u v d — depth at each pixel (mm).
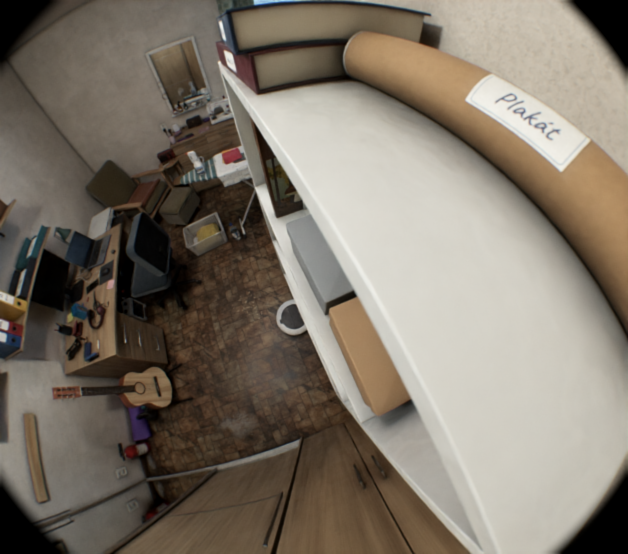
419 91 115
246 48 130
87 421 1005
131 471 1108
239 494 798
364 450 830
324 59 159
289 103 150
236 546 390
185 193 2267
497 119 81
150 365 1552
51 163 1259
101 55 1062
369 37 126
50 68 819
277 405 1605
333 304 347
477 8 91
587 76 54
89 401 1118
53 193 1290
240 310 1994
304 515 477
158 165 2471
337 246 93
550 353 58
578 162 54
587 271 73
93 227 1687
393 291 74
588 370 51
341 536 336
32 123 949
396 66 117
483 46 113
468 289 73
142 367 1517
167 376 1702
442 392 58
